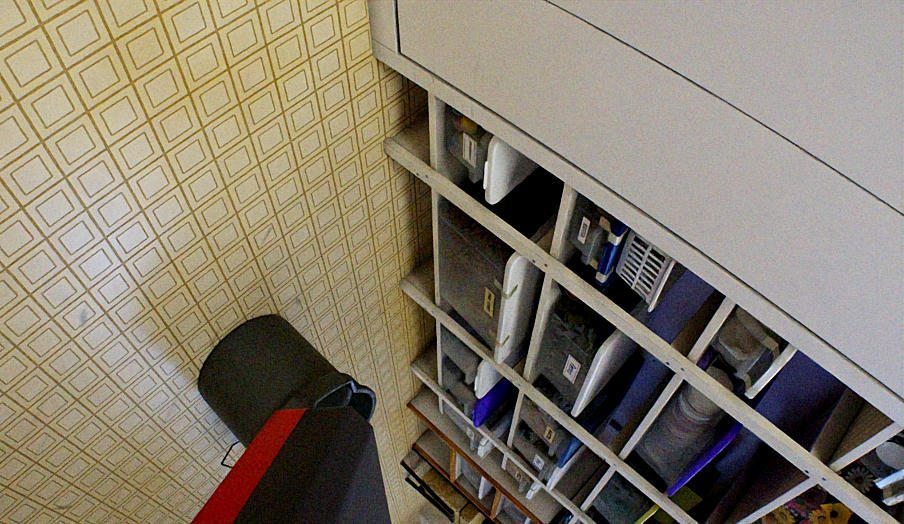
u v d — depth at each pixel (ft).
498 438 7.622
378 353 7.250
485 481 9.026
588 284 4.239
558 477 7.017
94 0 2.655
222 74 3.459
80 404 4.104
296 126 4.155
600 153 3.313
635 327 4.064
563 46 3.027
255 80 3.664
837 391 4.605
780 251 2.814
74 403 4.054
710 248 3.144
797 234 2.684
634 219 3.427
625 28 2.695
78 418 4.164
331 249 5.319
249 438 4.690
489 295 5.283
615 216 3.527
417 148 4.936
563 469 6.825
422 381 8.897
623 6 2.628
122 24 2.830
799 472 4.064
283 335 5.014
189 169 3.689
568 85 3.171
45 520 4.493
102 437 4.476
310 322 5.758
